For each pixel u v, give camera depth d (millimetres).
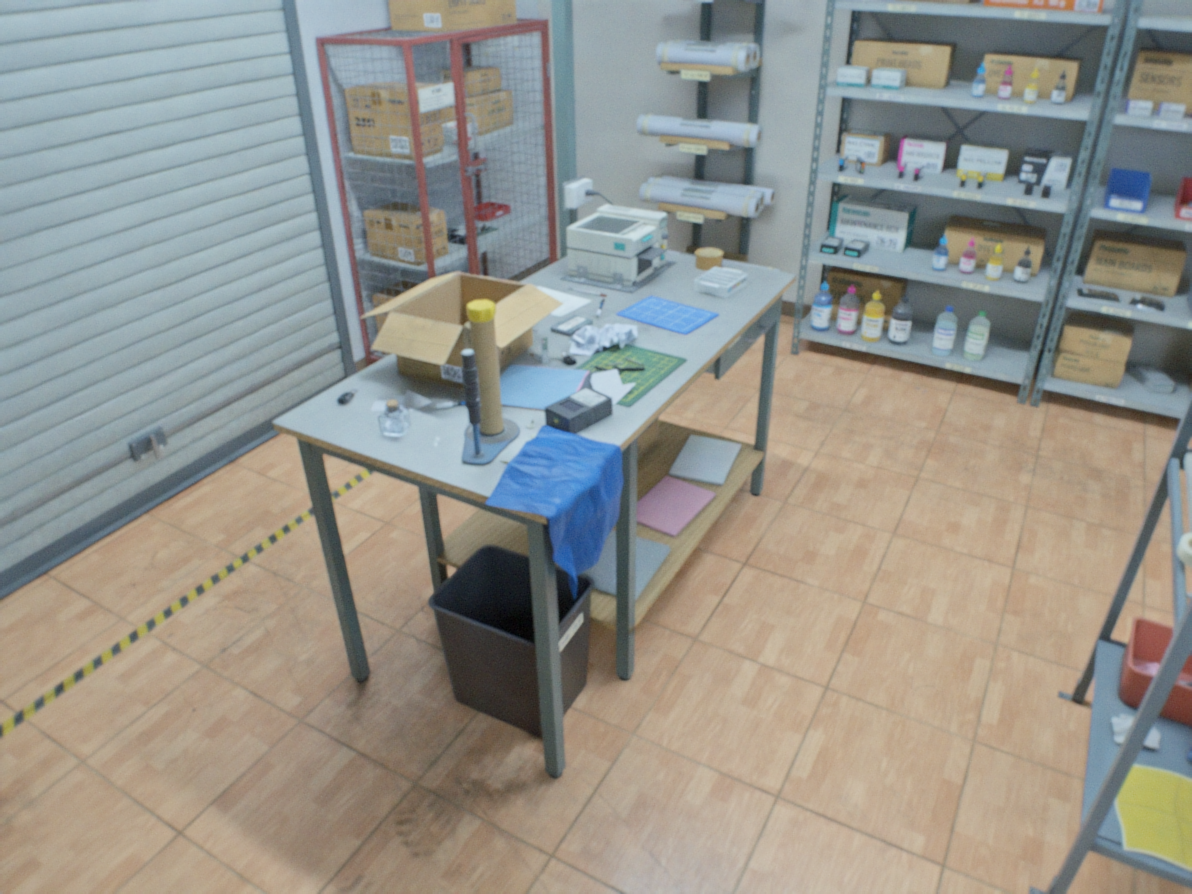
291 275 3433
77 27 2445
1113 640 2130
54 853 1888
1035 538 2887
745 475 2889
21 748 2147
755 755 2136
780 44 3969
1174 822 1668
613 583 2416
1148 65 3084
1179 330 3665
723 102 4236
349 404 1991
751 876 1852
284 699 2306
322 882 1843
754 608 2609
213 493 3178
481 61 4204
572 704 2289
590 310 2472
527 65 4544
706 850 1909
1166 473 1867
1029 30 3438
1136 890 1786
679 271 2751
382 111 3347
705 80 3777
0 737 2175
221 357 3227
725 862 1882
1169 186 3437
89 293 2704
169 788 2051
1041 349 4003
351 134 3422
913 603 2616
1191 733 1863
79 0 2428
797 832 1944
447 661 2210
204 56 2839
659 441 3088
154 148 2776
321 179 3421
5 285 2457
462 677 2215
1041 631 2496
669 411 3691
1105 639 2125
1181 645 1363
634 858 1895
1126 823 1673
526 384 2059
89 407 2798
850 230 3989
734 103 4210
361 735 2200
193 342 3105
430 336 1966
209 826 1961
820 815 1982
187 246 2976
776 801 2018
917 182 3549
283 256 3370
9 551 2662
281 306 3426
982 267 3724
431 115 3407
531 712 2144
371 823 1974
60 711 2258
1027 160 3477
